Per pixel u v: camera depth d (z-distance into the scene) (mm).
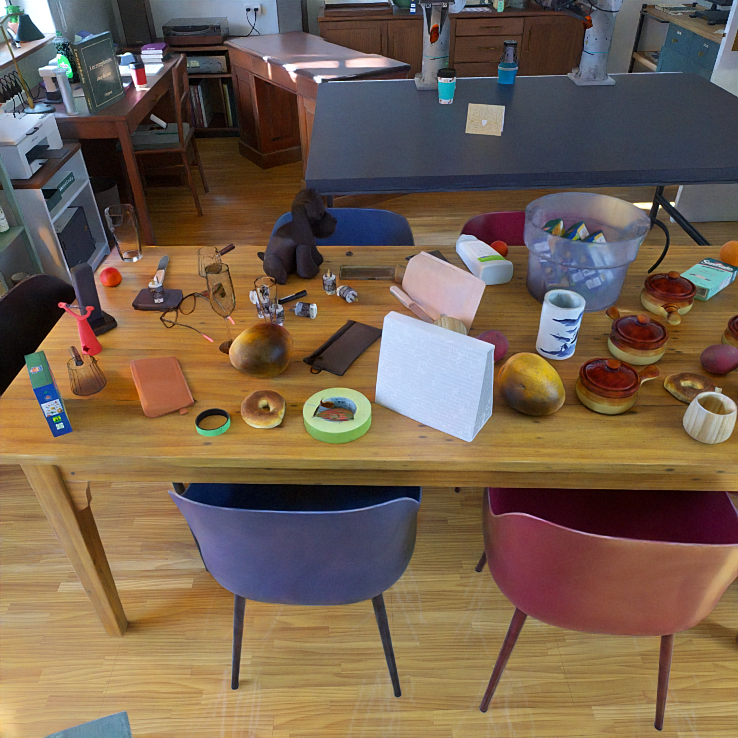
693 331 1567
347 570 1261
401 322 1261
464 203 4062
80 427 1335
